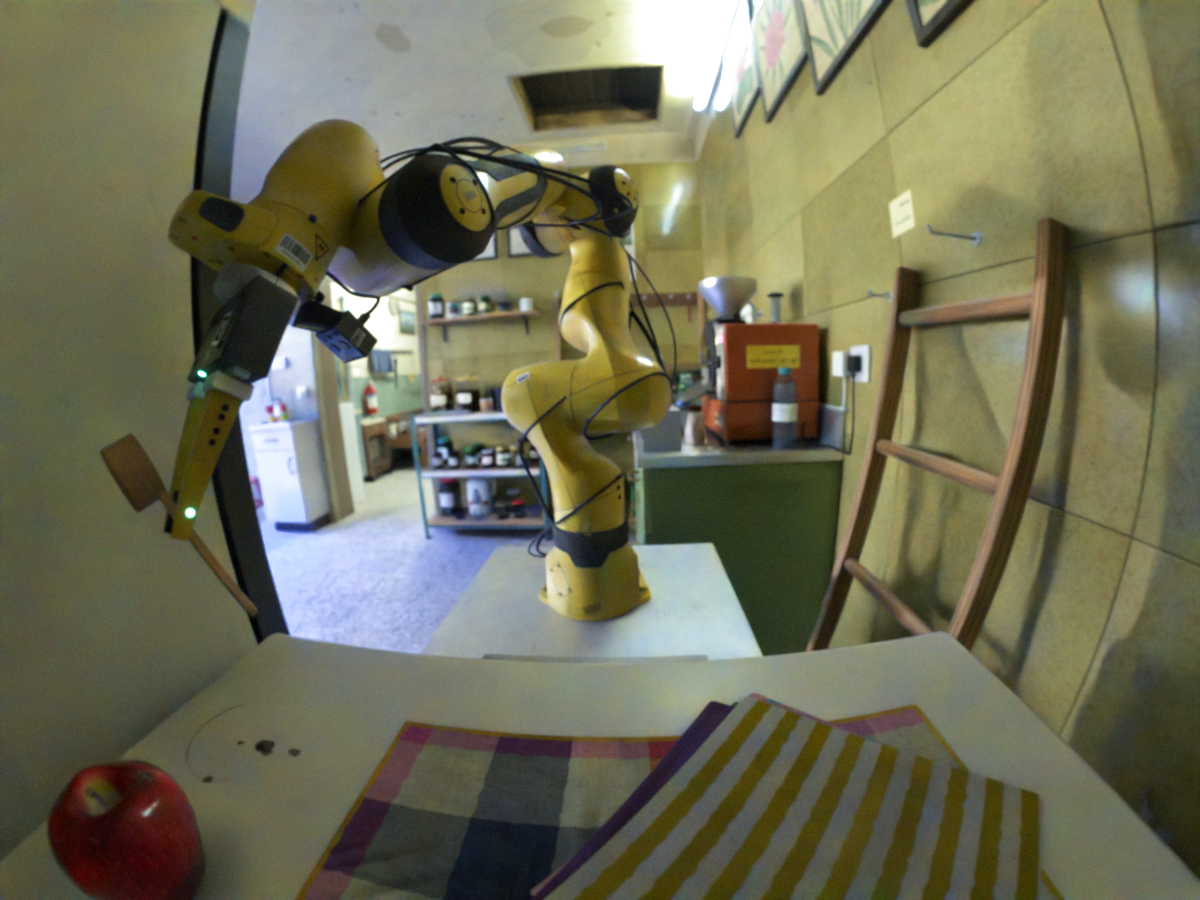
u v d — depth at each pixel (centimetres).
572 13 145.7
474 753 24.7
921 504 69.9
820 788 19.6
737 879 15.1
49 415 19.5
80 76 15.8
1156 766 19.0
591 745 25.6
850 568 73.4
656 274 280.0
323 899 13.4
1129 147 22.3
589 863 16.8
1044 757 16.8
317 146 28.0
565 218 63.6
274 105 170.3
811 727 24.6
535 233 67.4
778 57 102.7
